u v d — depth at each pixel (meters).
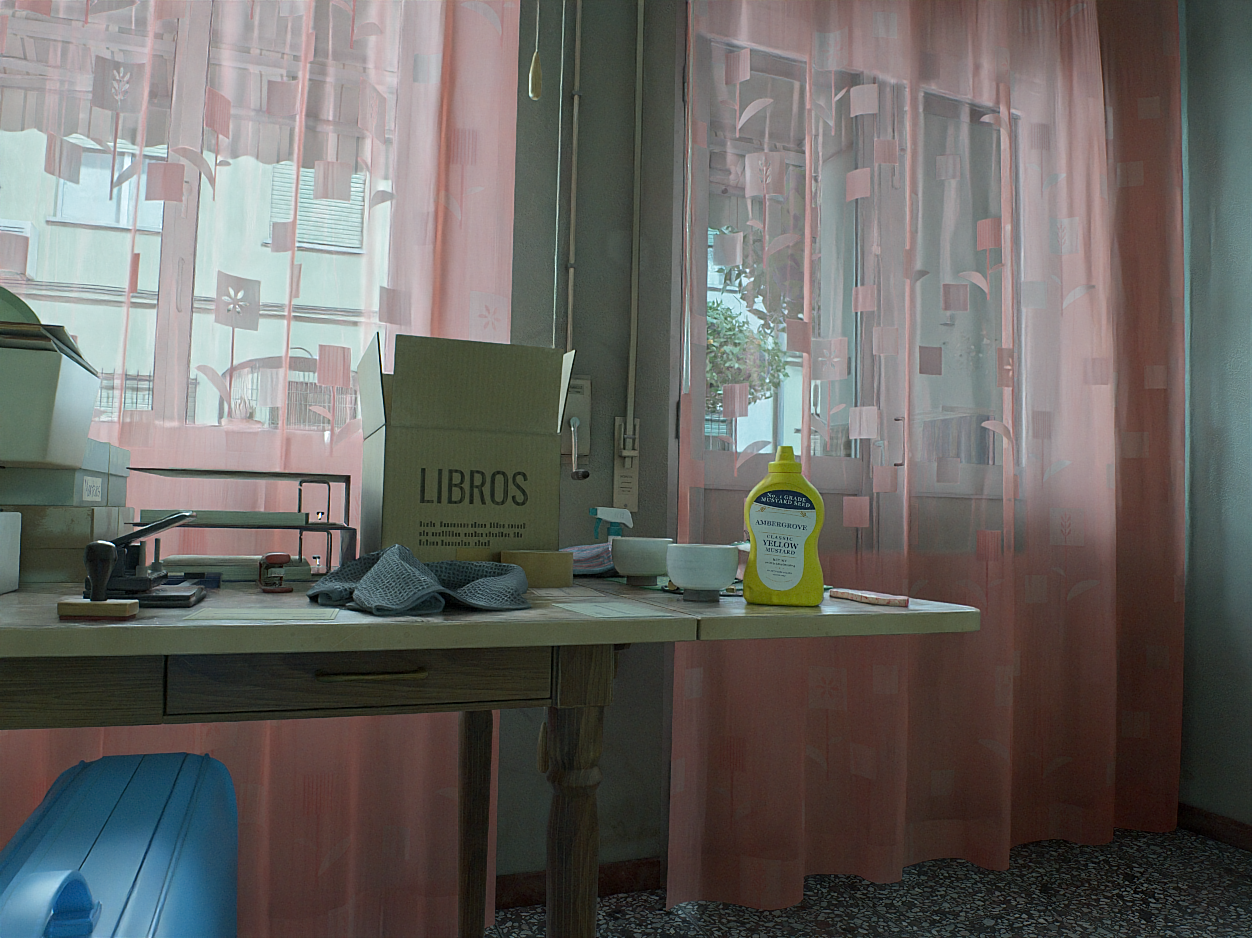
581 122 2.007
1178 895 1.960
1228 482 2.342
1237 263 2.332
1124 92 2.442
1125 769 2.362
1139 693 2.359
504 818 1.891
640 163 2.018
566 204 1.988
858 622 0.976
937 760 2.144
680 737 1.855
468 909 1.461
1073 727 2.240
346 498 1.359
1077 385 2.269
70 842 0.573
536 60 1.787
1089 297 2.261
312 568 1.401
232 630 0.750
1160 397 2.374
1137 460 2.390
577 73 1.985
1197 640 2.408
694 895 1.877
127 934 0.461
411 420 1.244
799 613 0.963
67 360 0.904
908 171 2.106
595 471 1.991
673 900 1.832
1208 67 2.415
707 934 1.776
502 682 0.922
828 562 2.055
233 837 0.744
